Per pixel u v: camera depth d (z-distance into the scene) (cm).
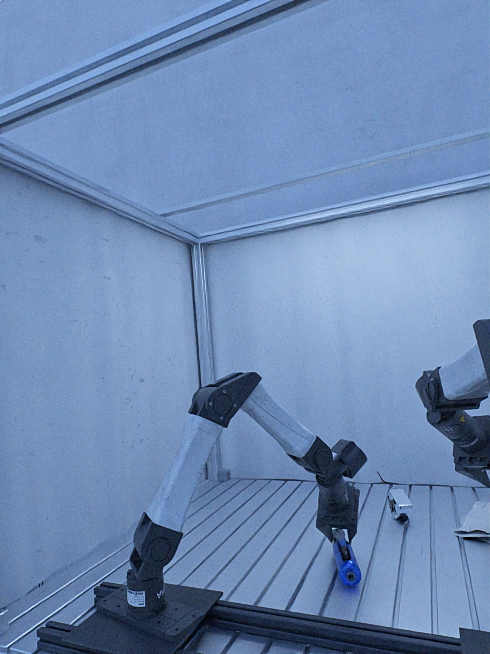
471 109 155.4
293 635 68.7
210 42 65.6
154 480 138.4
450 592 78.8
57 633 71.1
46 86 76.1
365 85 169.6
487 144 153.0
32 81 235.7
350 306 152.9
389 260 148.9
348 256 154.1
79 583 93.8
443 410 73.0
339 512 94.2
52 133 228.6
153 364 145.5
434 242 143.1
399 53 165.5
